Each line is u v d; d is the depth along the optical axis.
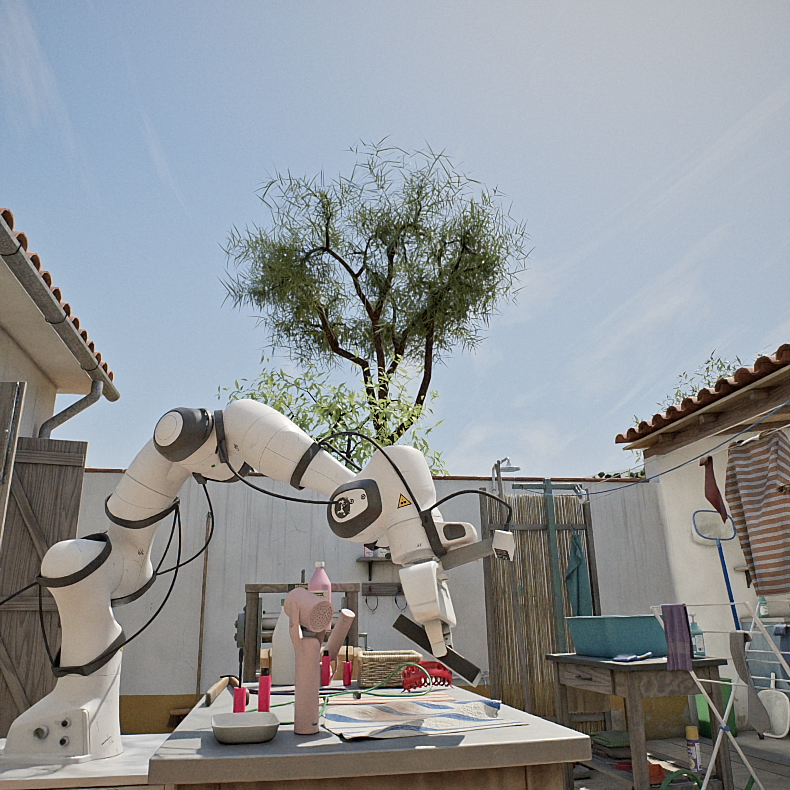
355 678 1.961
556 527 4.361
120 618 4.473
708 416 4.811
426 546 0.931
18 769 1.023
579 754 0.815
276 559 4.787
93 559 1.181
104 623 1.190
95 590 1.179
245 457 1.161
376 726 0.935
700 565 5.350
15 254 3.146
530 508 4.404
